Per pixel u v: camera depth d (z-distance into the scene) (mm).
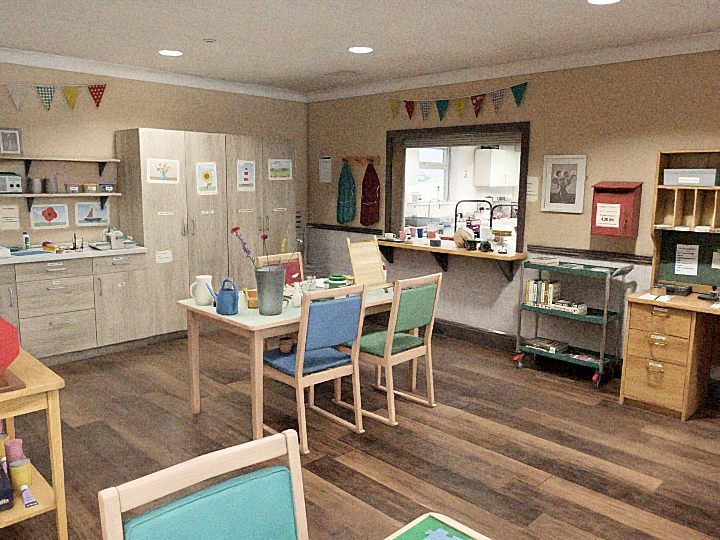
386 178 5949
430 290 3624
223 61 4901
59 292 4486
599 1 3122
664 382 3713
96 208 5169
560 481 2905
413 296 3497
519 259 4973
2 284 4198
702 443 3347
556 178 4652
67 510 2589
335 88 6241
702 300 3716
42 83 4741
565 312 4327
